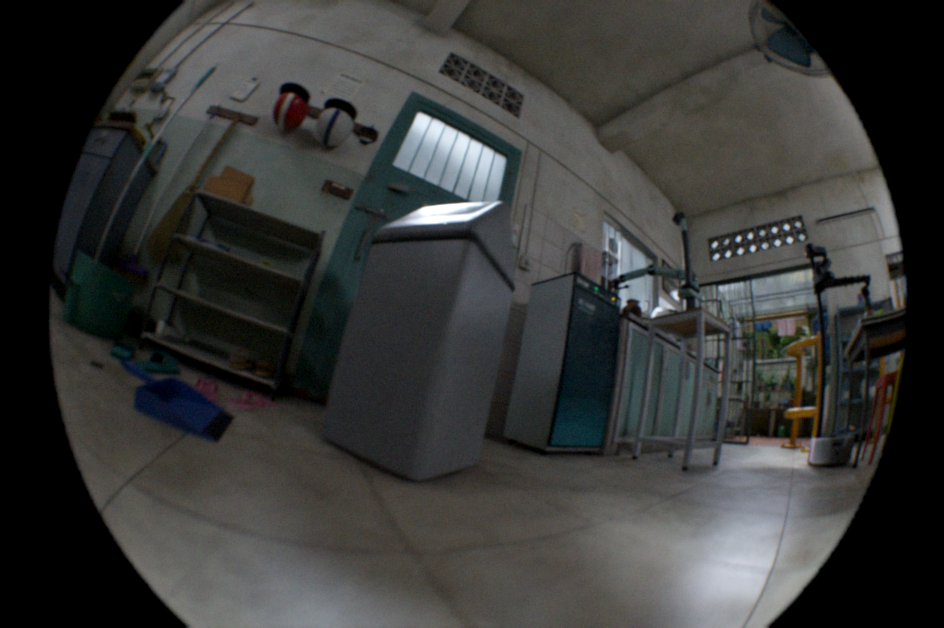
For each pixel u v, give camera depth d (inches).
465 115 77.72
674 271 67.42
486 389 35.77
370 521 14.99
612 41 72.35
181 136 37.39
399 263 31.89
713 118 85.33
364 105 62.03
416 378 26.68
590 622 7.55
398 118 66.48
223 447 16.30
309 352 51.92
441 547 13.94
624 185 118.73
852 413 46.85
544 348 60.67
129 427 9.49
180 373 28.83
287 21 49.31
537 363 61.03
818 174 71.88
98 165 14.41
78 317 13.12
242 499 11.27
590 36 73.33
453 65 78.88
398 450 25.06
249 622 3.61
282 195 51.37
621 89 92.19
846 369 51.74
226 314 44.11
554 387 54.83
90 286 15.34
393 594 8.59
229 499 10.54
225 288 44.35
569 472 39.97
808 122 53.12
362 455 26.27
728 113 78.78
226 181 37.36
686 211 149.35
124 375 15.56
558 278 63.48
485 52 87.07
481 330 32.99
